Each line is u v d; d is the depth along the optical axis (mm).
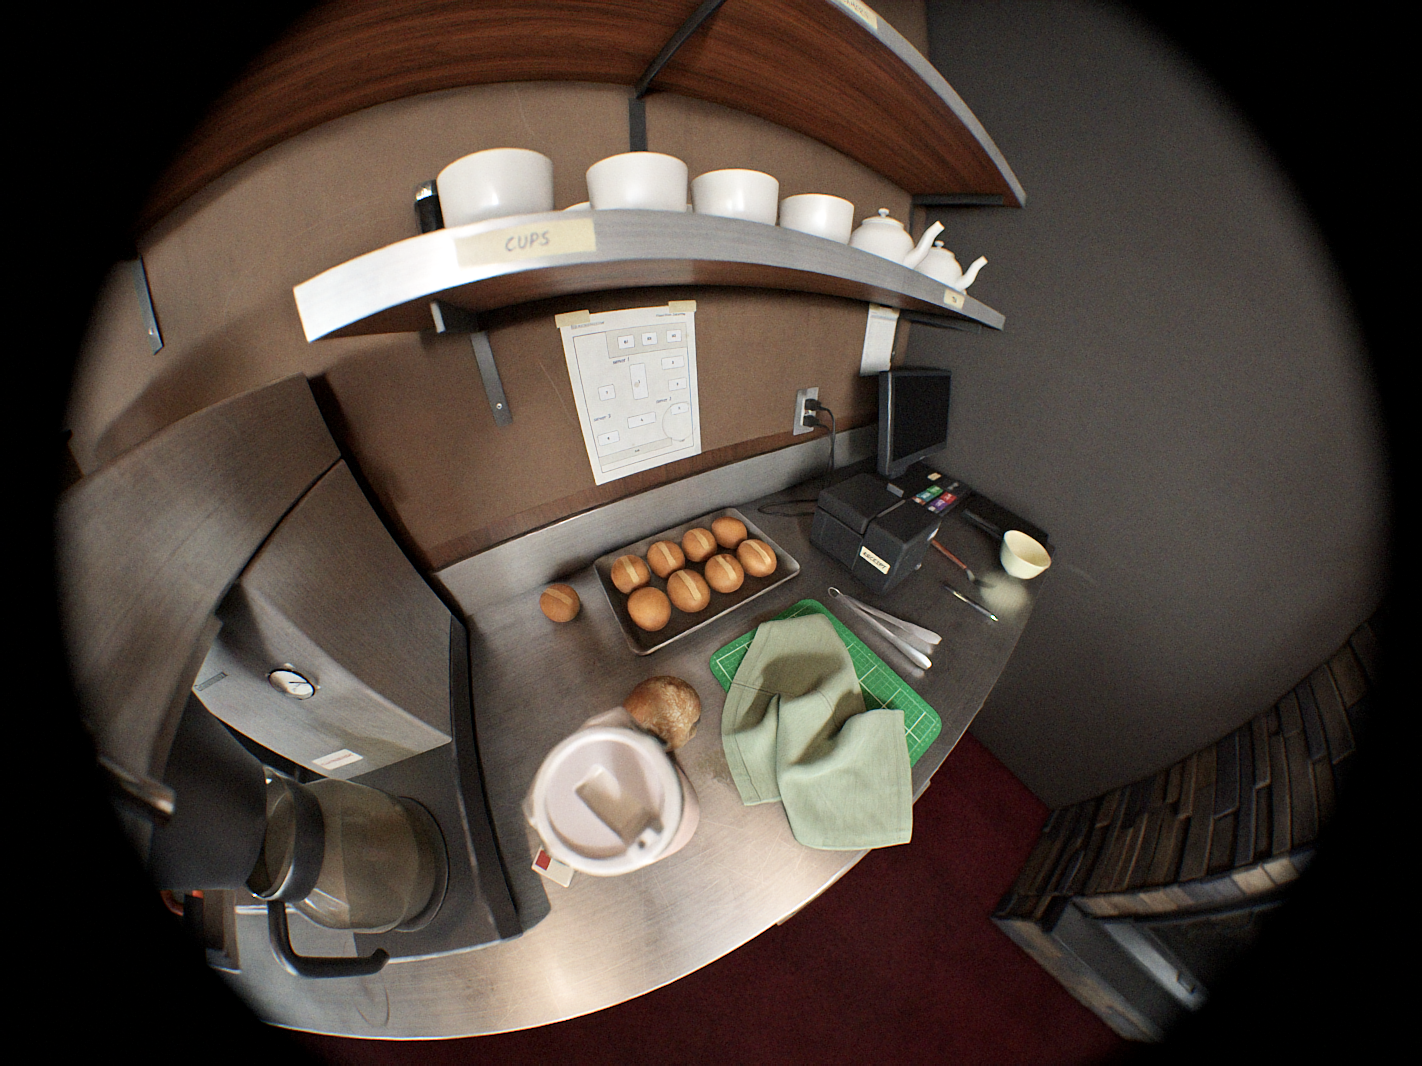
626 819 135
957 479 826
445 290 123
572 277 207
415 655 275
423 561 405
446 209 108
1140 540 404
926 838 728
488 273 128
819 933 537
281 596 110
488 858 192
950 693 377
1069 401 479
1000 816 713
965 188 369
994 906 461
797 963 464
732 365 549
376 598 239
